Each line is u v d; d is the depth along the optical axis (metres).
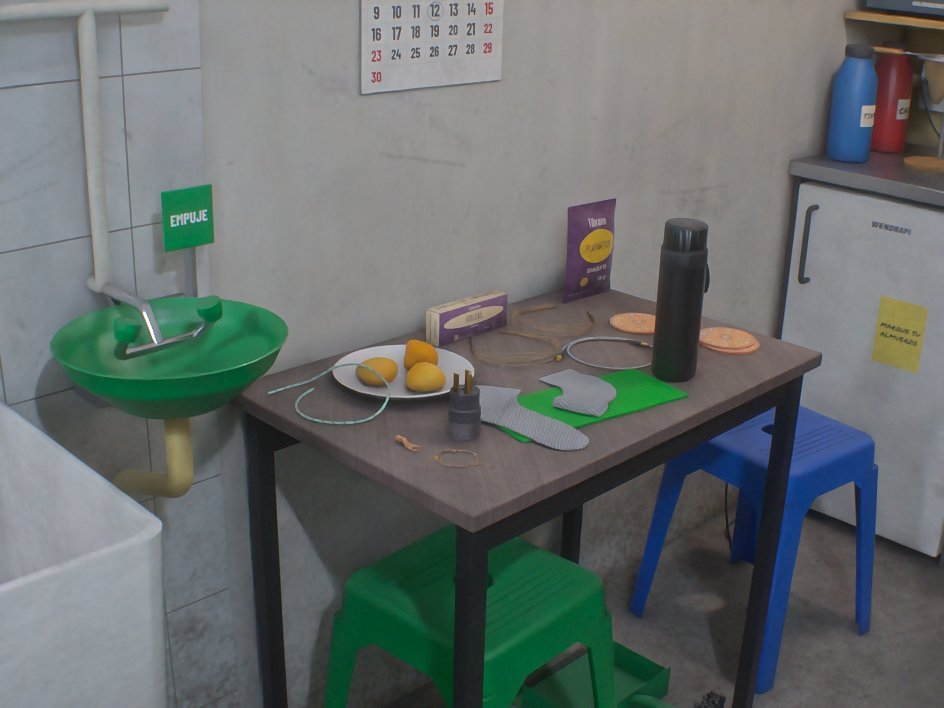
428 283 1.897
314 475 1.829
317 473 1.833
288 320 1.705
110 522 1.069
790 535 2.108
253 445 1.672
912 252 2.484
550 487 1.405
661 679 2.136
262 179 1.601
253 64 1.536
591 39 2.022
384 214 1.785
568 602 1.658
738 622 2.413
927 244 2.453
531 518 1.446
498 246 1.995
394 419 1.561
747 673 2.070
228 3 1.480
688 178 2.359
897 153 2.799
